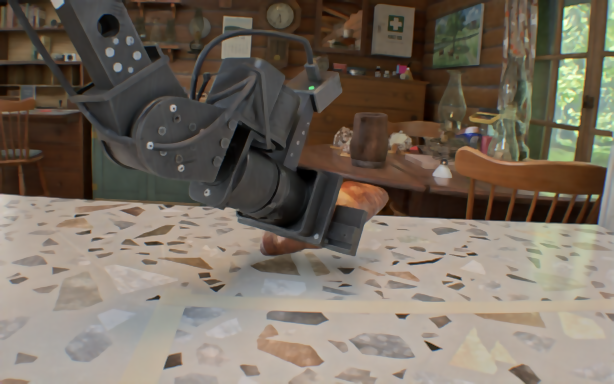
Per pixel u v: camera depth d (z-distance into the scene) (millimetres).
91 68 298
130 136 304
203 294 430
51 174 3335
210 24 3609
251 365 322
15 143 3261
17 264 452
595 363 333
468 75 2927
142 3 3450
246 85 347
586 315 421
